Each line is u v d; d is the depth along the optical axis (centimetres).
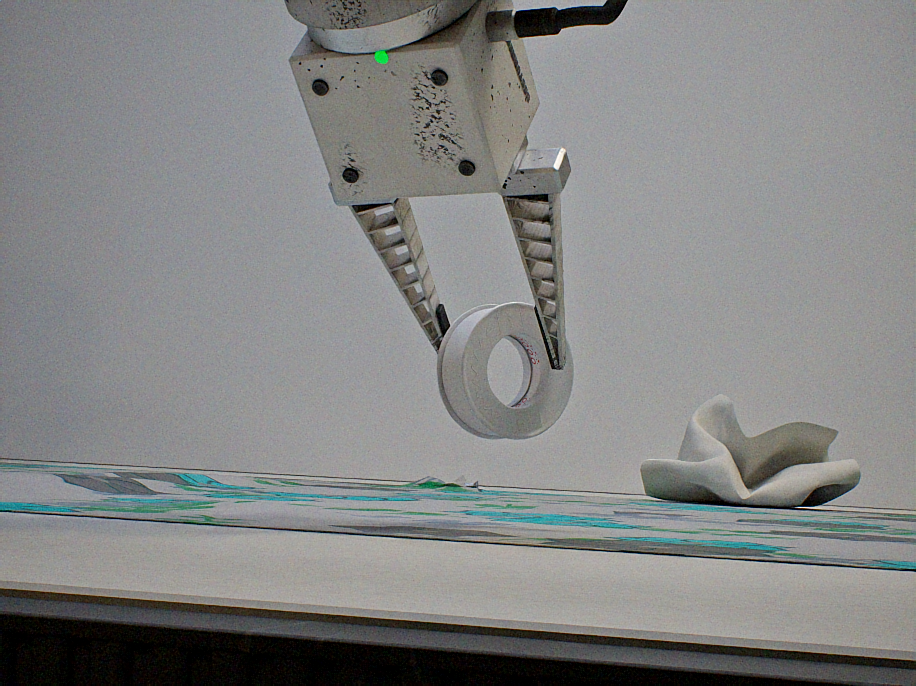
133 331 185.8
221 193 183.9
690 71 171.2
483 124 71.6
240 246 183.0
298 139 181.9
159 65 186.7
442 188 73.7
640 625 39.0
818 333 166.5
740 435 144.1
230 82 184.4
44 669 38.2
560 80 174.7
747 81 169.7
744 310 168.5
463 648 35.8
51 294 188.7
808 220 167.3
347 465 178.5
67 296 188.1
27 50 191.1
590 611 41.8
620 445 171.0
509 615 39.8
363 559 56.4
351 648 36.3
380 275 178.7
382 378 178.0
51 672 38.2
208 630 37.2
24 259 189.8
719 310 169.2
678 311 170.2
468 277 176.2
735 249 169.1
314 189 181.2
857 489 164.7
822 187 167.2
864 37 166.9
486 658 35.5
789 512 133.0
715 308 169.3
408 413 177.1
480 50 71.5
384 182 74.3
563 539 74.1
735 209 169.3
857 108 166.7
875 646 37.0
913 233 164.6
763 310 168.0
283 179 182.1
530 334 81.6
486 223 176.0
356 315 179.1
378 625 39.4
